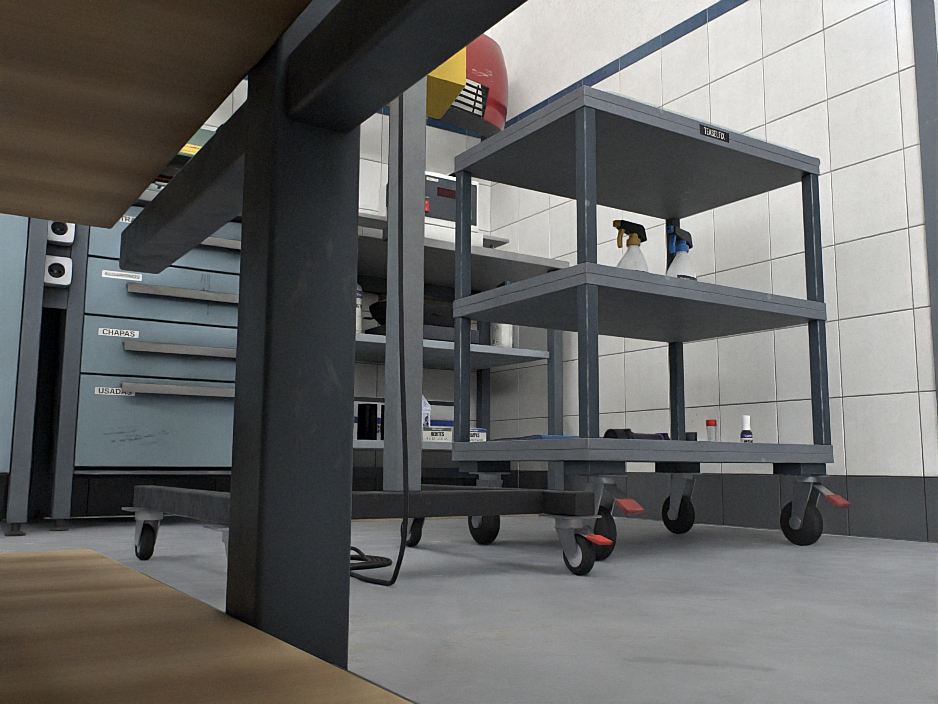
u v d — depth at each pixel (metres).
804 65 2.388
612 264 2.991
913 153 2.102
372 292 3.239
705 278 2.630
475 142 3.663
